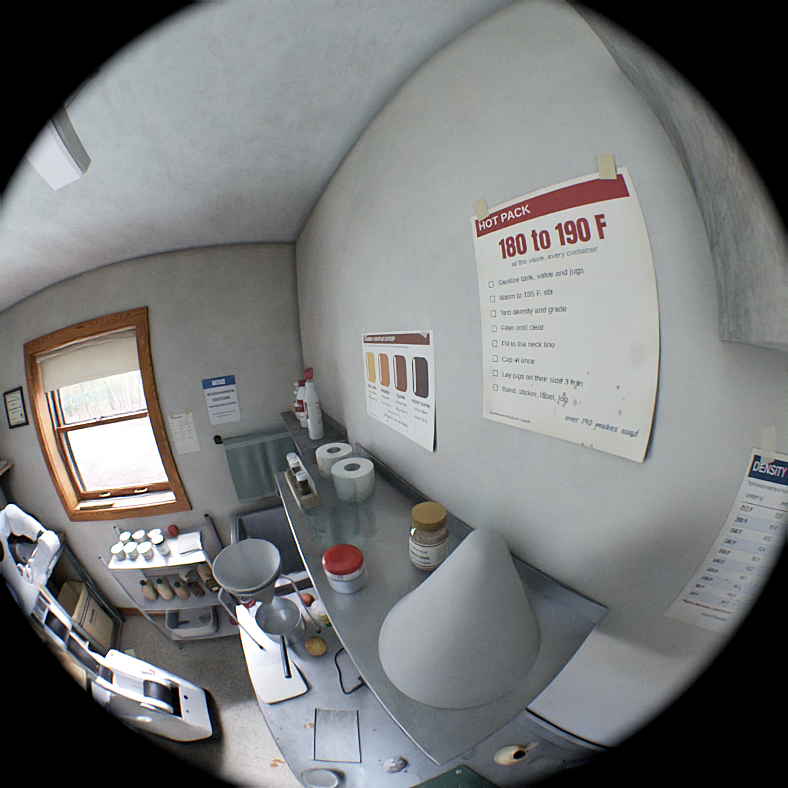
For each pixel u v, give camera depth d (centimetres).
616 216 13.9
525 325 26.1
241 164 50.3
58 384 63.5
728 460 7.1
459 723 8.9
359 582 30.3
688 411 11.5
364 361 65.2
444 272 35.8
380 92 32.5
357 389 72.3
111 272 72.9
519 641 14.2
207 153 39.8
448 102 24.1
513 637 14.0
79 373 73.2
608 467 18.9
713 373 9.0
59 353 61.2
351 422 81.2
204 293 104.2
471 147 24.8
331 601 28.3
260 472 122.4
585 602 18.3
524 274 24.7
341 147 53.1
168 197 50.9
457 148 26.8
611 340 17.8
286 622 61.9
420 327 43.3
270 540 128.9
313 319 104.5
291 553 130.5
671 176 7.0
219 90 20.4
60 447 65.8
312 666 45.5
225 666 70.9
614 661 10.6
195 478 110.8
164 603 73.4
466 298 33.2
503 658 13.1
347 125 43.8
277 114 34.6
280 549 132.5
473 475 37.0
